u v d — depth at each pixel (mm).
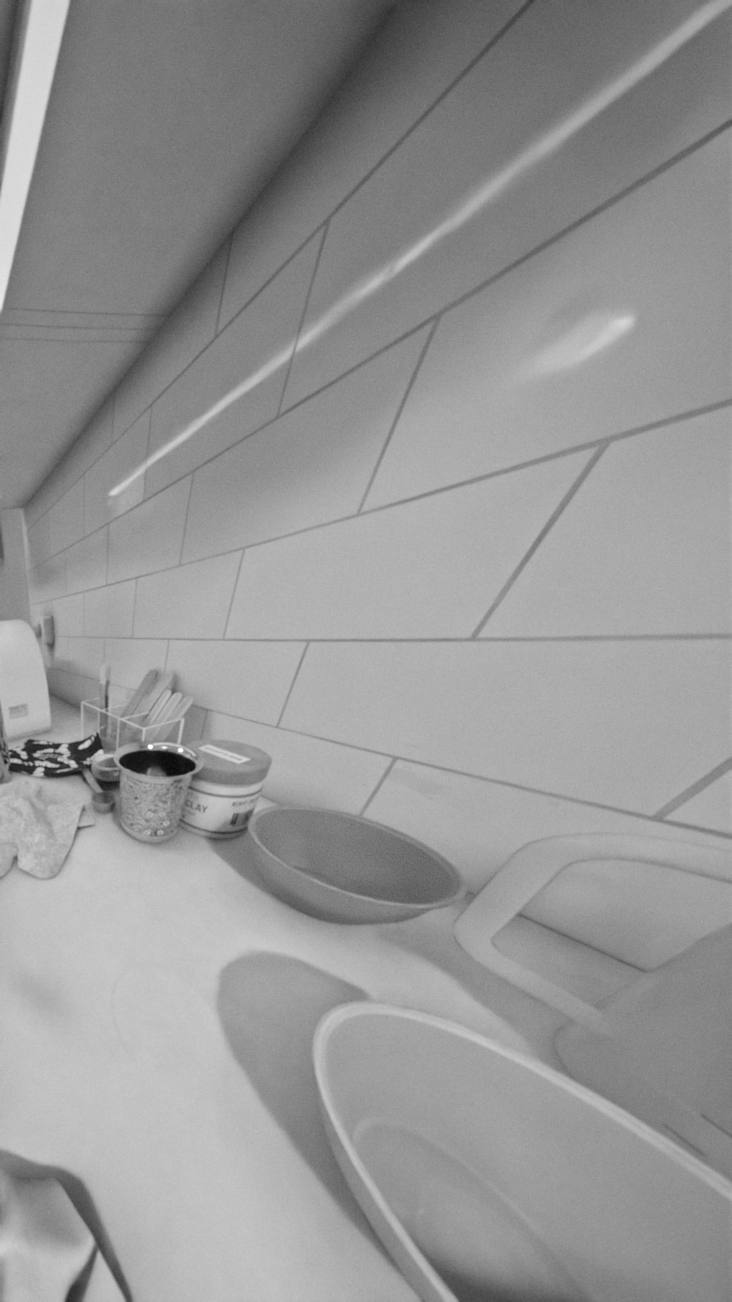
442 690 246
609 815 203
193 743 365
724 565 166
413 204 221
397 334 234
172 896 287
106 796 426
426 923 244
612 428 180
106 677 554
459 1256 134
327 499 281
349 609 283
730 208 156
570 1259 132
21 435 554
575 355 185
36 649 668
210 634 415
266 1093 175
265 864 255
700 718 177
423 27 212
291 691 340
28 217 271
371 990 210
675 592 175
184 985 223
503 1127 145
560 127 182
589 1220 131
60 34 191
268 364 302
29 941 265
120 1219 147
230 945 243
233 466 345
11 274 308
